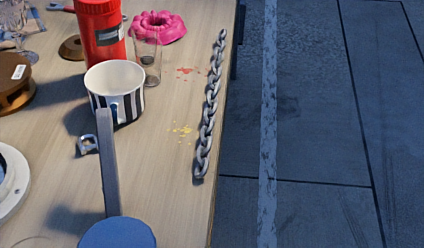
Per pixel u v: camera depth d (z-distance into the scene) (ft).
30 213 2.308
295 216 5.658
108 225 2.019
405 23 8.914
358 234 5.491
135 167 2.534
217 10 3.757
